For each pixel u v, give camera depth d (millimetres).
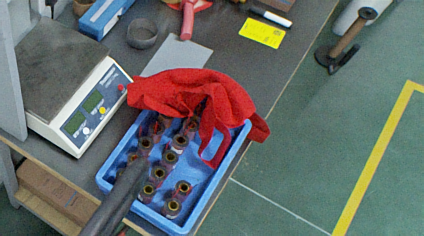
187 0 1251
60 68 1089
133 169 602
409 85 1980
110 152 1098
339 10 2224
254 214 1770
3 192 1924
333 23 2165
